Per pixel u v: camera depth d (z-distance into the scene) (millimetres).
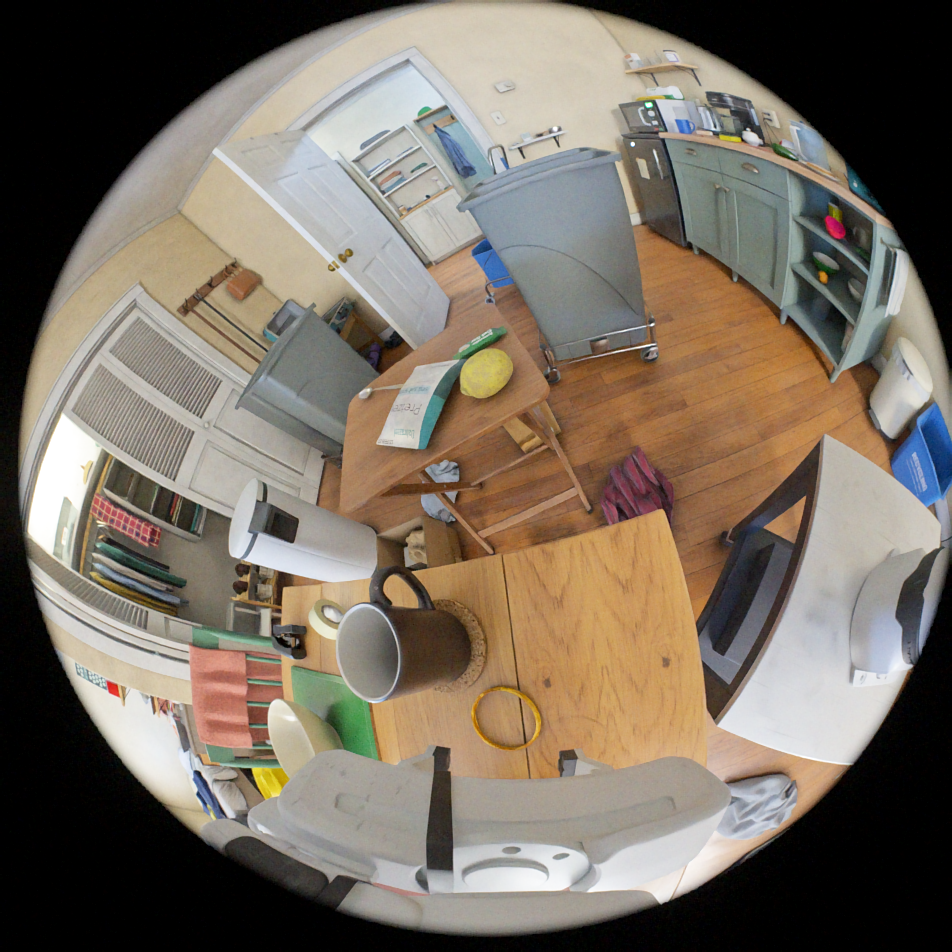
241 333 1465
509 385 471
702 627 490
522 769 157
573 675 187
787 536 569
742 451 758
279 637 338
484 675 218
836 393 554
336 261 1072
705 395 906
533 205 581
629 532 219
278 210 730
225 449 1287
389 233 1530
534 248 720
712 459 811
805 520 212
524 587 242
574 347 1089
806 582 168
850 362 435
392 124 1455
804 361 680
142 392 743
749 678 163
